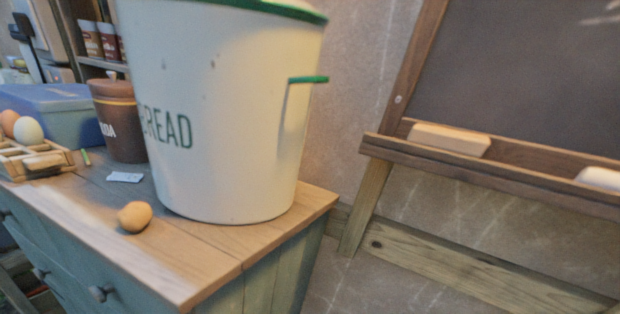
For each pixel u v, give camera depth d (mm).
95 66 706
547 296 450
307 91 335
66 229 364
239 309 443
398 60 433
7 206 565
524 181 311
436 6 321
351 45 457
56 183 458
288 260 520
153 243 356
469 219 495
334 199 534
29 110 523
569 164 329
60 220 375
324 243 716
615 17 264
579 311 436
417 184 513
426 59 357
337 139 553
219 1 236
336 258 719
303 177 645
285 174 392
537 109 325
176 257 339
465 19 319
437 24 329
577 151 325
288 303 674
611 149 310
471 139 332
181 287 299
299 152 397
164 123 322
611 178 293
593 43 279
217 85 281
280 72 290
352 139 537
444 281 536
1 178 451
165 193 403
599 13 268
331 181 610
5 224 706
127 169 536
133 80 324
